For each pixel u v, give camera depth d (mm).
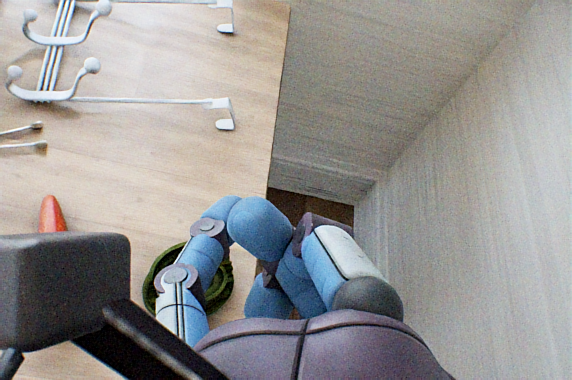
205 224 213
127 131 622
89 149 596
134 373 93
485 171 925
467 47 991
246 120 681
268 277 196
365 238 1409
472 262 902
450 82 1081
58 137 593
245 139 664
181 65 699
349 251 145
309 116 1235
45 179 562
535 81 836
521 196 807
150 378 94
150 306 511
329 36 1003
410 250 1160
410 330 117
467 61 1023
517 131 855
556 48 801
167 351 93
